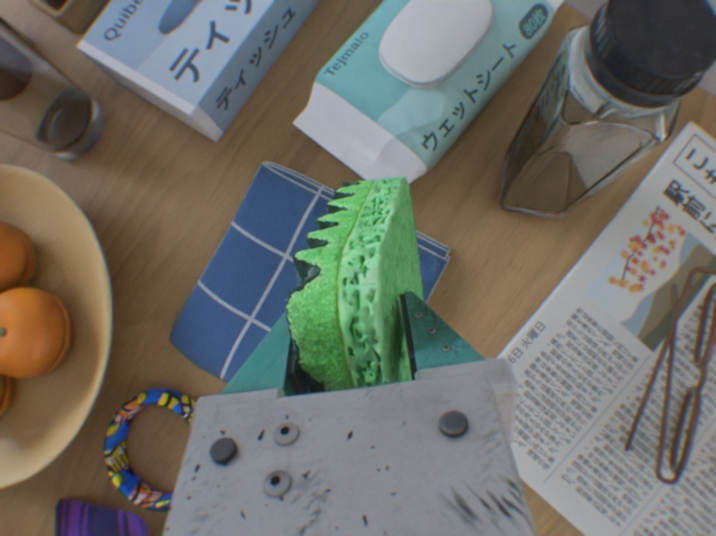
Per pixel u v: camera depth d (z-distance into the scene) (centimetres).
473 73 29.4
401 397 10.8
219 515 9.1
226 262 33.0
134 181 35.5
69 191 36.0
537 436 29.5
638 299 30.1
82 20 37.1
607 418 29.2
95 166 36.0
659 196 30.8
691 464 28.2
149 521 31.8
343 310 14.3
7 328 29.6
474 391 10.5
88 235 32.1
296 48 35.7
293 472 9.6
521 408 29.9
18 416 33.3
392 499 8.8
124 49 31.8
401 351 17.2
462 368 13.1
